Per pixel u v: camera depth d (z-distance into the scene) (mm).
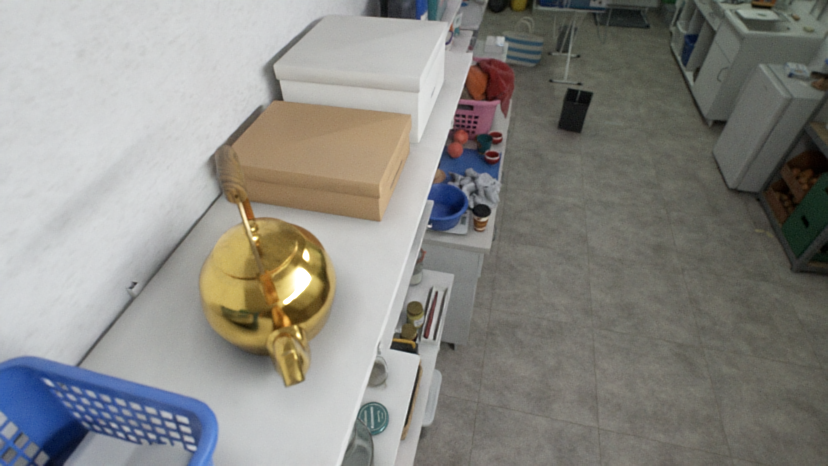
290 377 429
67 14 524
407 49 969
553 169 3855
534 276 2995
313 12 1149
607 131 4283
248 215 627
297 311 555
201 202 825
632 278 2966
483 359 2558
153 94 672
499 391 2415
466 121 2486
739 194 3573
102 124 594
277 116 899
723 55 4086
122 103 620
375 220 797
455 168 2384
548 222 3374
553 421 2290
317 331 618
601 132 4272
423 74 894
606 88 4924
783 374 2449
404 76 874
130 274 681
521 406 2351
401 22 1091
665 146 4085
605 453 2171
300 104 933
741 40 3794
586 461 2146
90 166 585
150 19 644
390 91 907
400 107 927
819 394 2363
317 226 791
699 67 4931
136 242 684
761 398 2354
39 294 542
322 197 790
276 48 1000
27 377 458
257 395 565
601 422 2281
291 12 1039
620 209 3467
